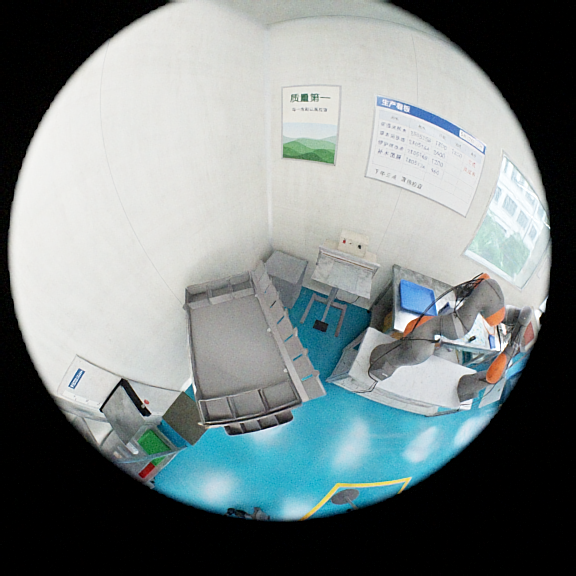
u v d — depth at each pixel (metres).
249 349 0.560
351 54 0.418
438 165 0.614
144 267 0.597
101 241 0.369
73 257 0.250
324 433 0.705
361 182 1.009
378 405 0.820
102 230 0.365
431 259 0.996
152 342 0.680
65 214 0.190
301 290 1.934
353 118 0.754
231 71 0.525
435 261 0.979
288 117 0.935
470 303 0.308
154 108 0.350
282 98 0.844
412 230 0.985
